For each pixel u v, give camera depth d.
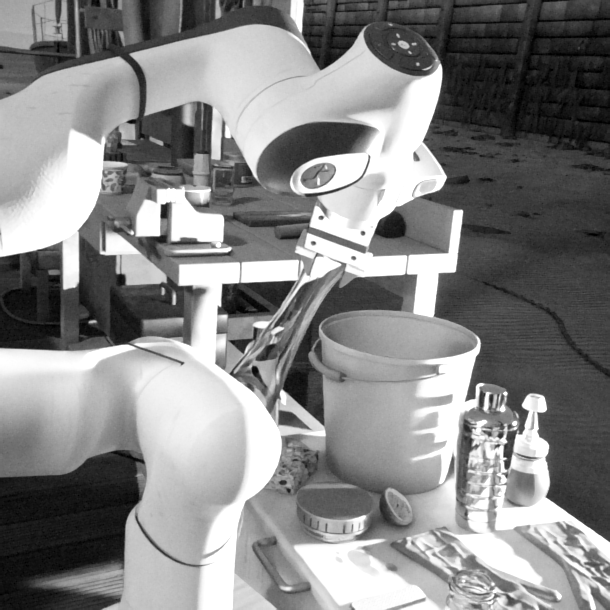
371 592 1.190
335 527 1.284
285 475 1.426
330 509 1.307
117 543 2.237
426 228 1.872
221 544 0.857
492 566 1.258
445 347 1.573
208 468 0.747
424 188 0.873
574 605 1.202
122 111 0.747
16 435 0.720
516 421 1.315
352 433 1.437
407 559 1.273
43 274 3.853
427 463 1.445
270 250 1.729
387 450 1.421
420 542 1.304
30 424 0.725
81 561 2.155
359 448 1.438
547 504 1.465
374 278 2.011
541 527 1.372
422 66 0.724
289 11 2.401
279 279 1.657
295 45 0.762
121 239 2.319
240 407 0.764
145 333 2.506
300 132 0.710
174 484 0.778
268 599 1.393
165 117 3.402
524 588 1.217
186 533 0.825
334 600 1.168
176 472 0.765
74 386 0.751
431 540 1.316
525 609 1.169
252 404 0.779
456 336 1.551
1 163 0.617
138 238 1.804
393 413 1.395
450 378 1.397
